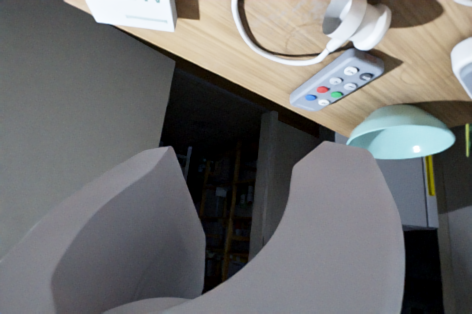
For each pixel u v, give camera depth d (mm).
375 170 79
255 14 262
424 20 246
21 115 1152
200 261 137
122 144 1426
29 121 1169
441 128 340
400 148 452
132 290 90
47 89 1230
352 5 209
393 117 357
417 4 231
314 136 2499
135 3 241
